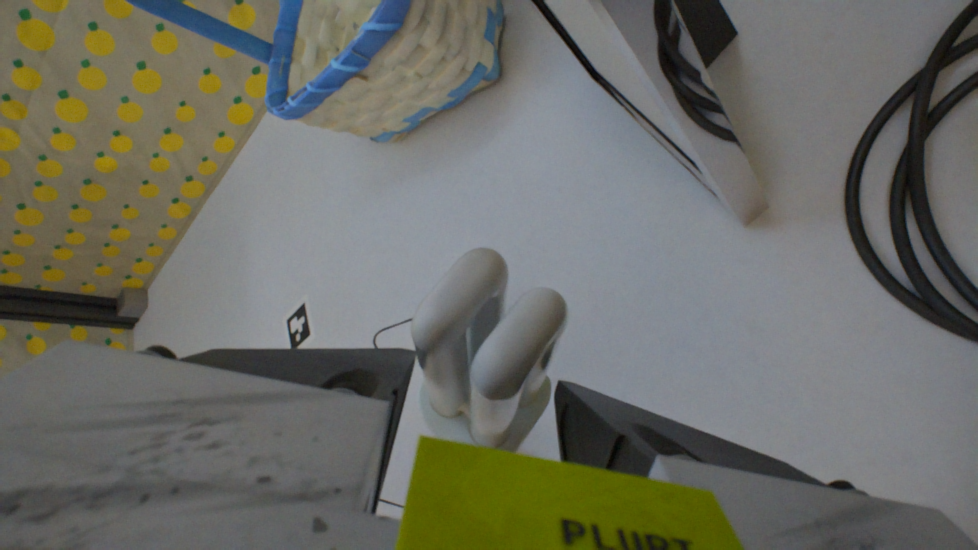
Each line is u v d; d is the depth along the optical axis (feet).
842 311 0.800
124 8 1.820
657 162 1.041
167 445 0.182
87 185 2.375
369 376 0.310
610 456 0.299
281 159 2.166
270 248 2.114
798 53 0.896
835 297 0.809
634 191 1.065
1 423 0.175
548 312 0.336
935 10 0.778
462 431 0.518
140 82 2.055
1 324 2.737
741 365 0.884
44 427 0.177
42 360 0.208
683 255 0.978
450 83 1.279
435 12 1.126
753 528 0.208
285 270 2.003
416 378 1.419
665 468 0.232
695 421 0.920
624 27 0.478
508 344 0.326
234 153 2.477
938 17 0.775
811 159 0.859
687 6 0.829
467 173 1.404
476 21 1.244
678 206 0.998
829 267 0.820
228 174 2.527
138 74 2.027
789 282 0.854
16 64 1.864
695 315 0.947
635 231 1.050
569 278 1.139
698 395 0.923
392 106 1.354
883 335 0.763
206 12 1.914
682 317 0.962
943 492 0.696
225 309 2.319
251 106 2.295
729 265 0.920
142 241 2.768
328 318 1.753
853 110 0.829
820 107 0.861
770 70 0.923
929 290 0.712
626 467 0.279
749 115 0.935
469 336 0.437
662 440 0.309
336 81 1.183
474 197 1.373
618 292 1.056
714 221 0.949
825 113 0.855
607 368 1.047
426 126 1.552
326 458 0.193
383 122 1.431
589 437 0.341
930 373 0.722
